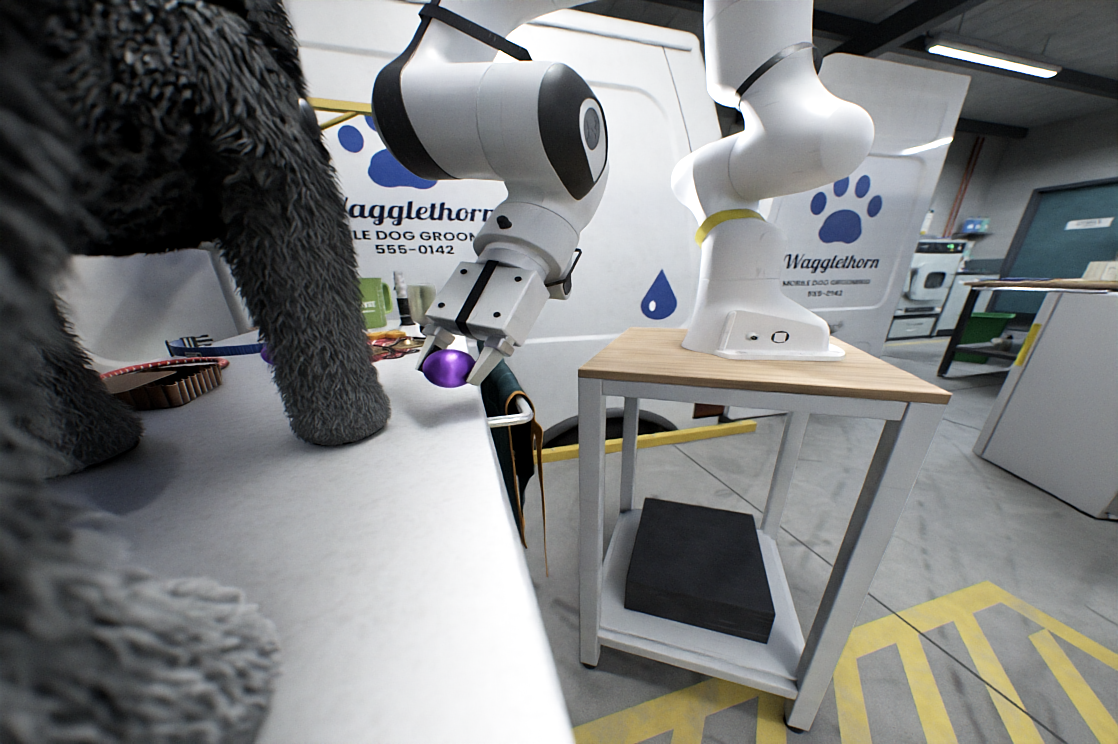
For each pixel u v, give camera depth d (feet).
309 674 0.383
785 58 1.329
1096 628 2.592
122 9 0.430
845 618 1.647
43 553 0.203
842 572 1.584
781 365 1.589
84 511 0.228
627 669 2.354
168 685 0.247
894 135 5.080
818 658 1.777
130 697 0.223
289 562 0.534
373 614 0.450
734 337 1.753
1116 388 3.580
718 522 2.751
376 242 3.781
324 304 0.764
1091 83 10.103
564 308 4.571
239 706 0.291
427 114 0.892
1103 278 7.936
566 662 2.400
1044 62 8.397
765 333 1.725
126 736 0.210
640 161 4.355
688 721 2.078
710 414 5.824
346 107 2.880
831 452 5.146
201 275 3.455
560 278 1.207
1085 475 3.786
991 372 9.069
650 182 4.444
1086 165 12.690
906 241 5.804
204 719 0.268
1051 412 4.123
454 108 0.864
